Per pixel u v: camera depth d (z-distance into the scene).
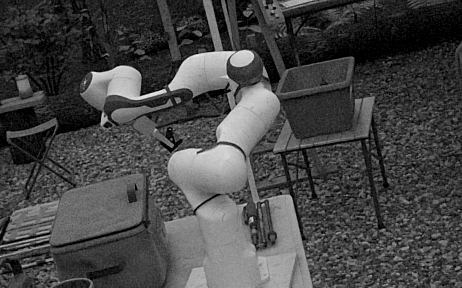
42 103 8.150
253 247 2.838
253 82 2.826
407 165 5.615
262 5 5.437
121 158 7.114
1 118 7.537
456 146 5.720
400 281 4.323
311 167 5.993
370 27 8.004
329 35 8.045
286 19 6.850
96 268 2.870
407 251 4.597
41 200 6.637
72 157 7.466
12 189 7.012
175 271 3.053
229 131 2.733
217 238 2.729
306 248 4.896
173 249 3.223
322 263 4.673
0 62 9.618
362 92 7.261
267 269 2.844
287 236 3.103
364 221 5.038
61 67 9.326
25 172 7.378
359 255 4.661
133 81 3.024
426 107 6.570
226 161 2.629
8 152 8.061
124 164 6.971
